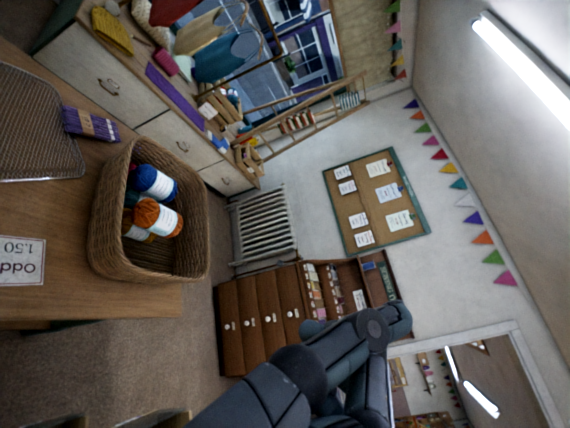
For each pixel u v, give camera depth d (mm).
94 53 1141
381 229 2141
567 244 1169
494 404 3451
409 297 1886
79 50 1112
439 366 6288
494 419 3664
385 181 2282
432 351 6470
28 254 401
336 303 1838
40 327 746
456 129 1949
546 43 938
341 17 1851
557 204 1162
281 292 1791
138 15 1324
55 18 1170
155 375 1293
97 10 1077
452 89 1794
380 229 2144
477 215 1901
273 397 76
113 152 646
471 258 1826
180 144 1830
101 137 602
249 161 2187
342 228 2266
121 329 1207
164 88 1468
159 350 1374
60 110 530
